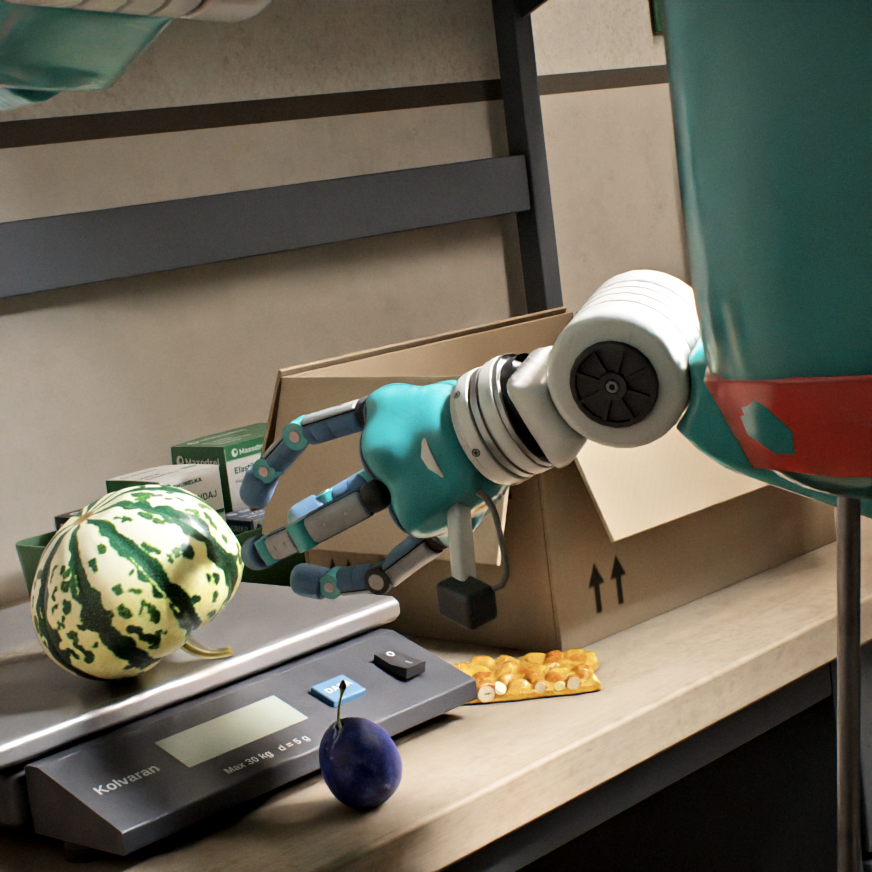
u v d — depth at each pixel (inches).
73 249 62.25
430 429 35.63
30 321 63.09
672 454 48.01
